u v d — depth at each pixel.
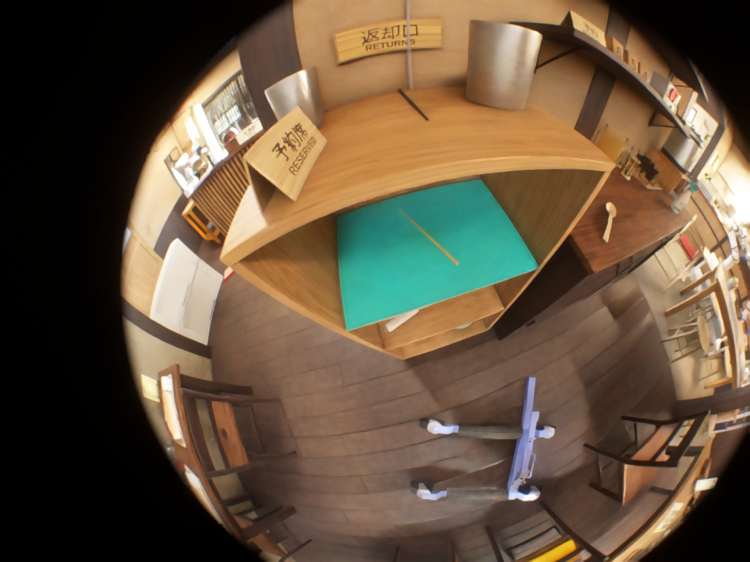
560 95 0.353
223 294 1.119
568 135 0.205
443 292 0.424
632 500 0.464
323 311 0.313
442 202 0.534
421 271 0.443
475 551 0.475
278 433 0.756
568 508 0.597
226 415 0.426
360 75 0.222
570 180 0.275
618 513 0.436
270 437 0.726
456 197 0.545
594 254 0.362
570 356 1.055
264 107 0.165
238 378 0.853
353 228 0.492
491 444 0.854
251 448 0.633
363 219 0.505
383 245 0.470
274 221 0.122
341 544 0.395
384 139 0.168
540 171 0.335
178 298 0.563
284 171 0.114
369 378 0.984
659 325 1.126
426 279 0.436
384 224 0.498
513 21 0.142
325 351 1.026
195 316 0.780
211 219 0.996
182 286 0.620
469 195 0.550
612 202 0.452
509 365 1.039
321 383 0.945
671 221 0.478
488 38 0.119
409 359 1.040
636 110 0.356
